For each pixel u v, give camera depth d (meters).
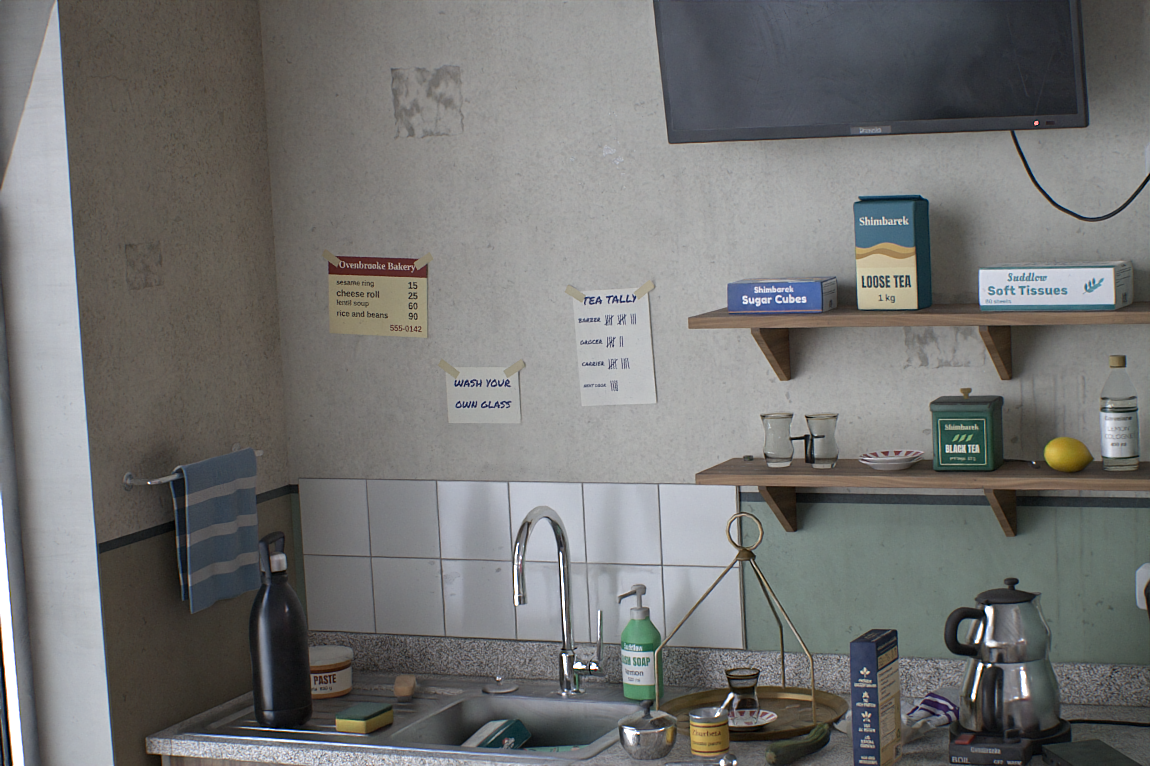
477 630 4.815
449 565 4.822
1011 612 4.044
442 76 4.707
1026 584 4.377
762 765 4.069
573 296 4.652
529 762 4.165
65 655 4.423
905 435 4.432
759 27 4.281
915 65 4.192
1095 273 4.098
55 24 4.267
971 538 4.407
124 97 4.434
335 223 4.838
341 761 4.302
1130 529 4.290
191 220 4.632
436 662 4.846
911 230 4.243
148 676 4.502
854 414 4.465
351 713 4.440
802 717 4.358
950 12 4.143
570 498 4.702
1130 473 4.142
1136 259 4.228
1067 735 4.068
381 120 4.770
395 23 4.733
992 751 3.976
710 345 4.559
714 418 4.574
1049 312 4.113
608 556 4.685
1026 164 4.226
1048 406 4.322
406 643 4.868
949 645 4.040
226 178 4.740
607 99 4.580
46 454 4.385
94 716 4.414
